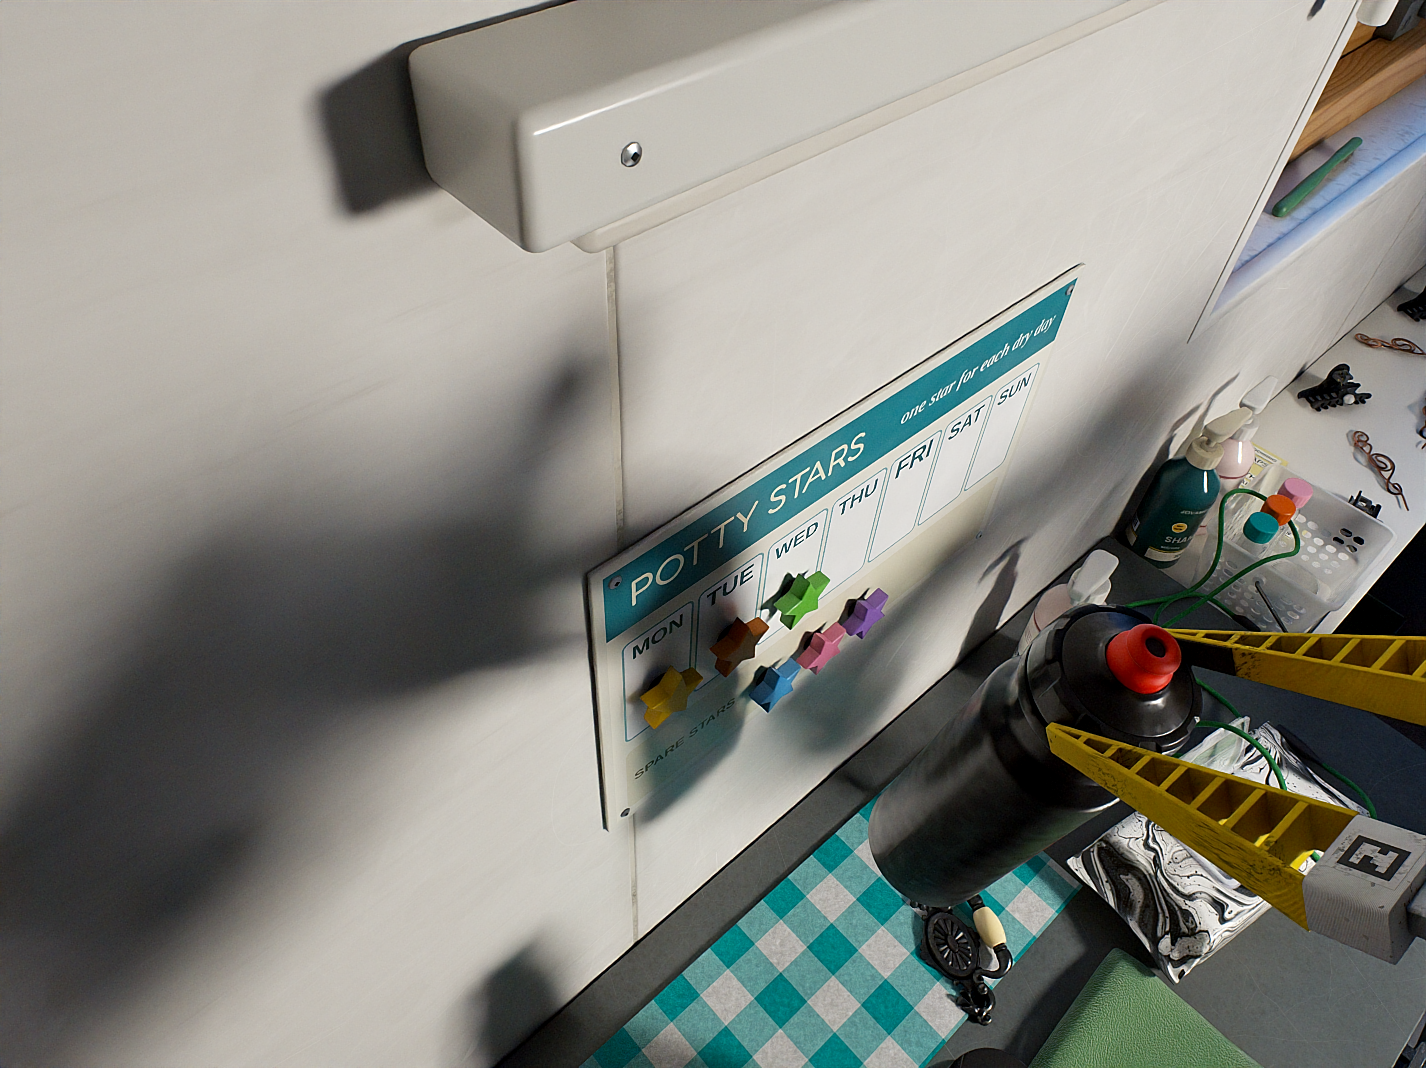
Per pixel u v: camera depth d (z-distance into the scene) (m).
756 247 0.367
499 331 0.305
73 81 0.192
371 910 0.461
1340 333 1.364
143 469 0.250
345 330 0.267
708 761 0.651
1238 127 0.635
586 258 0.312
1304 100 0.692
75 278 0.213
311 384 0.269
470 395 0.312
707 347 0.383
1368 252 1.165
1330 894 0.278
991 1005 0.751
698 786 0.666
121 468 0.246
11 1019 0.336
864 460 0.532
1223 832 0.310
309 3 0.212
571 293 0.316
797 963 0.769
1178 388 0.925
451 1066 0.657
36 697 0.268
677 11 0.249
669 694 0.504
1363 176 1.019
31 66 0.186
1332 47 0.667
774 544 0.516
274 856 0.384
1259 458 1.217
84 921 0.332
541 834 0.540
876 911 0.798
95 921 0.336
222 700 0.316
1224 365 0.999
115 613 0.269
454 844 0.479
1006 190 0.473
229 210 0.227
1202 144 0.610
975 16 0.294
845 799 0.863
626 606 0.449
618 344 0.347
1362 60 1.080
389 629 0.352
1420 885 0.276
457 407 0.311
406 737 0.398
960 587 0.817
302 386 0.268
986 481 0.690
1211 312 0.849
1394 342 1.374
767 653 0.599
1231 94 0.594
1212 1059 0.734
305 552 0.303
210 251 0.229
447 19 0.235
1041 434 0.727
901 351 0.496
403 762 0.407
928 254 0.458
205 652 0.299
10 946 0.316
